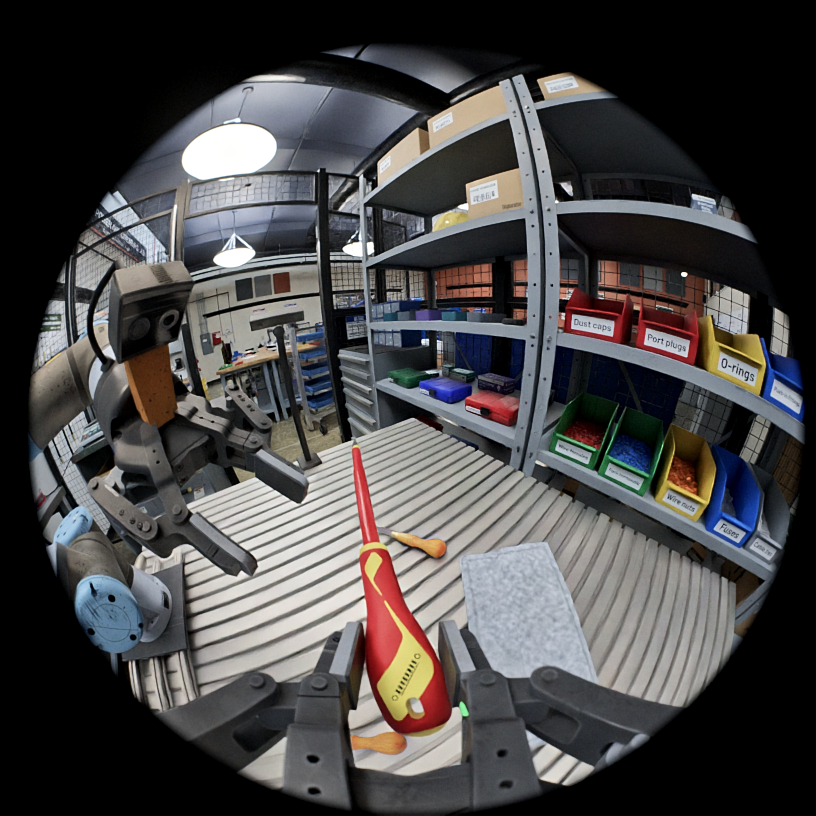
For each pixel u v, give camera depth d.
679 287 2.889
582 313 0.407
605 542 0.322
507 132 0.305
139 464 0.071
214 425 0.112
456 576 0.319
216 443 0.116
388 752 0.084
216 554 0.074
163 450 0.081
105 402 0.061
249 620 0.226
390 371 1.243
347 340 1.707
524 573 0.297
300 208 3.665
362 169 2.078
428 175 0.625
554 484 0.954
